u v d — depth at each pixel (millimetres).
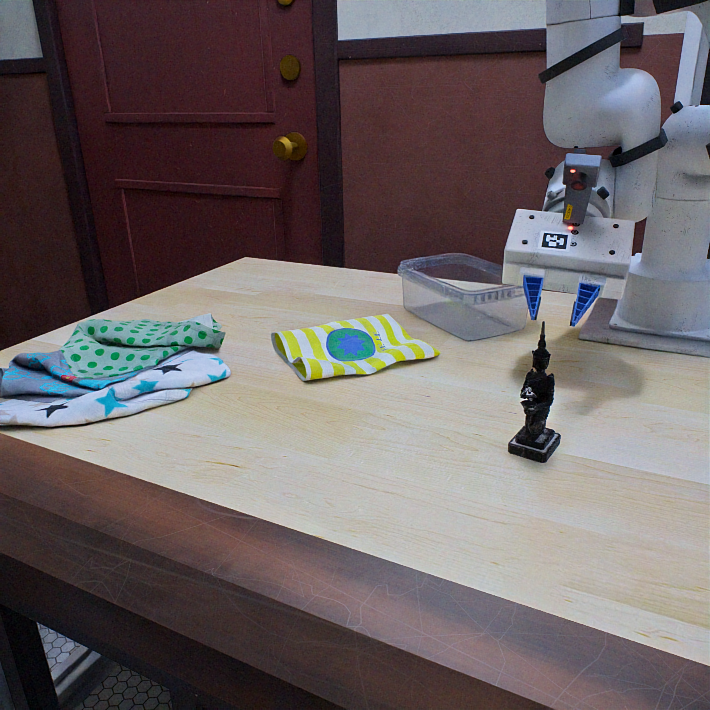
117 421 685
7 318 2283
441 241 1427
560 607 430
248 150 1591
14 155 1972
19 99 1879
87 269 1980
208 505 249
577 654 181
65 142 1837
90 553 233
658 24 1106
